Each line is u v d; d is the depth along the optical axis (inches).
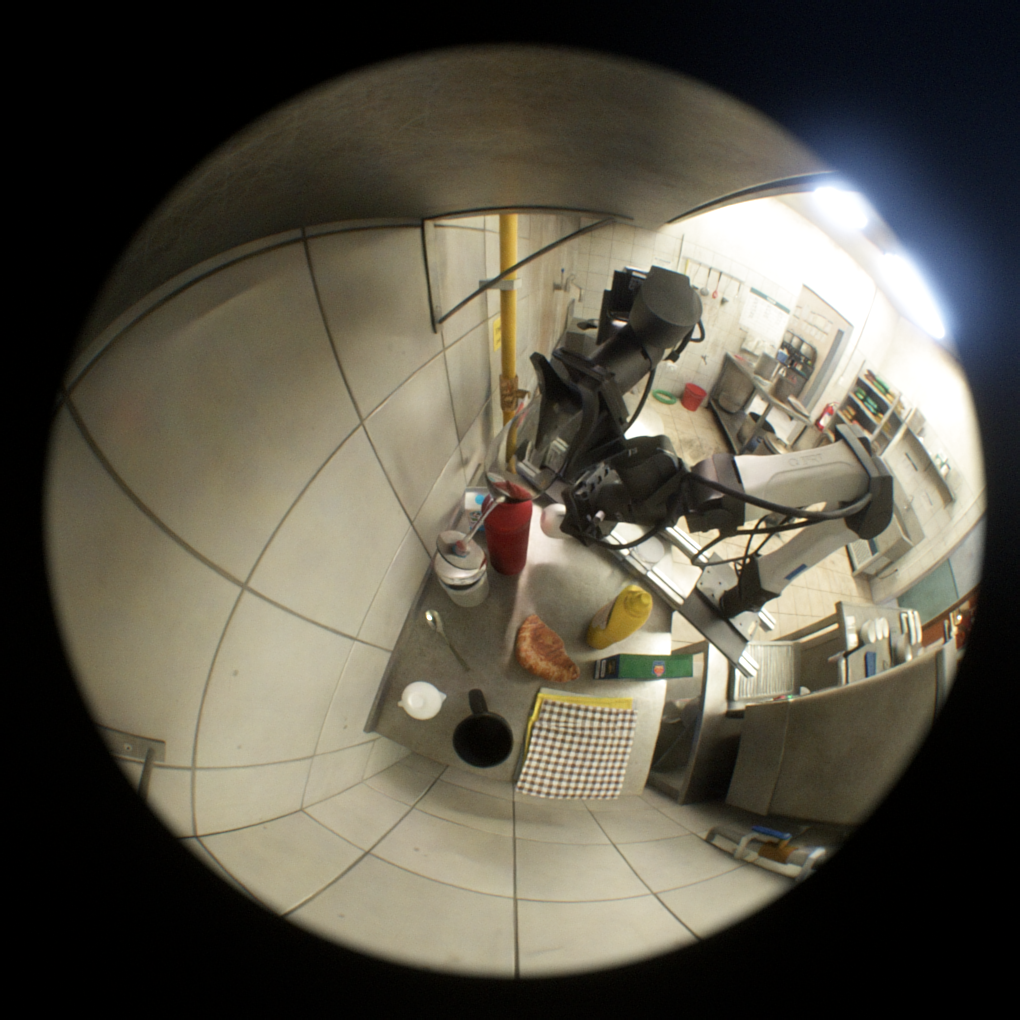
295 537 7.66
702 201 2.08
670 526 11.54
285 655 7.08
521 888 3.79
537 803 15.94
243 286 2.76
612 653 17.31
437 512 20.04
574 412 12.51
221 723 3.19
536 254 8.58
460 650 17.58
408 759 19.45
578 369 8.28
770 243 31.52
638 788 10.61
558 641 16.41
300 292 4.65
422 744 13.16
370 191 2.56
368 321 8.07
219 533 4.50
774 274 41.14
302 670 7.94
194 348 2.34
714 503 9.34
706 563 14.79
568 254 50.11
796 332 92.08
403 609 17.26
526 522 15.61
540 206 6.28
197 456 3.46
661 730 31.34
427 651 17.40
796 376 96.33
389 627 15.57
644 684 15.67
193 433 3.18
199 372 2.78
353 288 6.52
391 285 8.21
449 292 12.51
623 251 63.75
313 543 8.62
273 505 6.48
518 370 33.33
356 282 6.48
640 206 4.04
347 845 3.96
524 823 11.75
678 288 5.73
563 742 13.20
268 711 5.57
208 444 3.73
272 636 6.53
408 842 6.32
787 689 17.79
